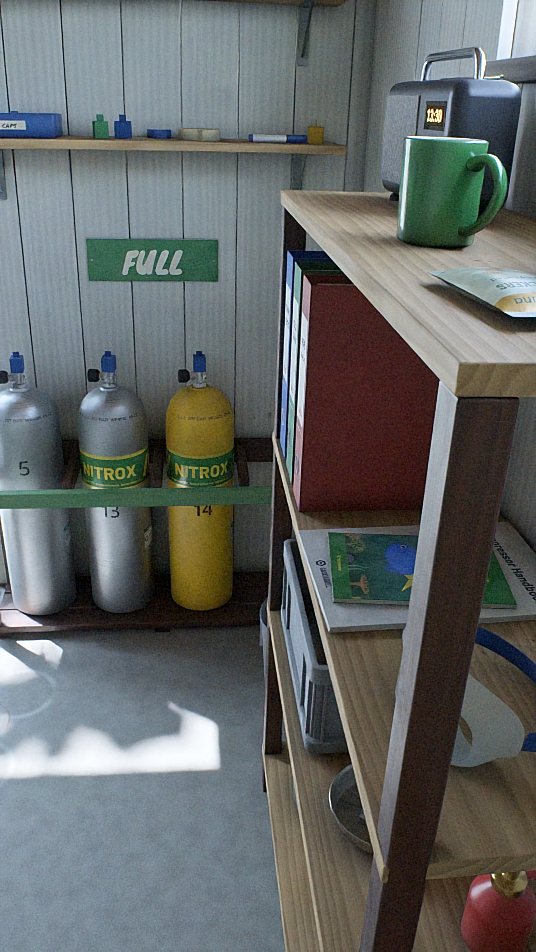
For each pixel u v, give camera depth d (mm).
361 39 1801
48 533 2075
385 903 595
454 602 467
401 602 868
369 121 1865
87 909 1424
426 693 498
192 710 1915
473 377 402
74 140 1642
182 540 2128
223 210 1947
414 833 560
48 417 1962
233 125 1859
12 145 1633
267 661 1528
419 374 1001
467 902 873
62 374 2098
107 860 1522
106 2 1715
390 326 968
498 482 432
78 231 1935
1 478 1998
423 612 474
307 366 982
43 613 2173
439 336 440
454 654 485
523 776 658
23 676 2005
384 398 1012
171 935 1385
